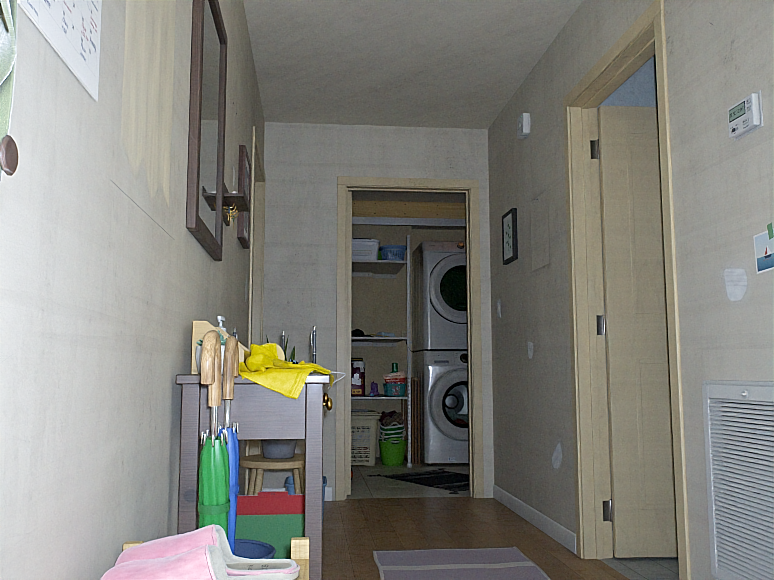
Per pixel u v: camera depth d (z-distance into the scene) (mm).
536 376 3833
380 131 4873
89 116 1017
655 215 3301
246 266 3543
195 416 1634
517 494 4158
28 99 797
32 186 811
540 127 3810
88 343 1023
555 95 3580
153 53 1419
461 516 4066
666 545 3135
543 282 3734
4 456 744
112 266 1143
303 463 2840
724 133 2111
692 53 2293
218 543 1047
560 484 3452
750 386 1890
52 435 883
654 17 2523
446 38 3598
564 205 3437
